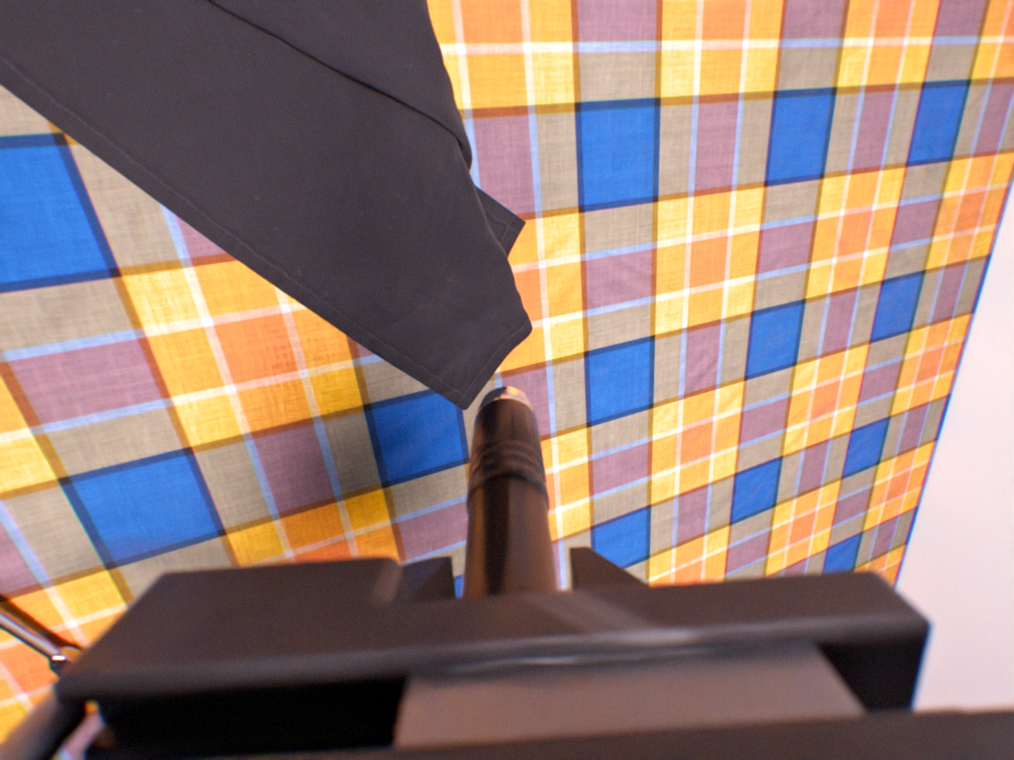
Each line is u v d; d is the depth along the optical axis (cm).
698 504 53.6
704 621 5.0
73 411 28.9
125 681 5.0
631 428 46.1
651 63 35.1
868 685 5.2
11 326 26.6
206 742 5.3
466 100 31.3
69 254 26.5
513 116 32.7
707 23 35.6
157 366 29.8
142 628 5.5
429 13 28.1
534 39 31.6
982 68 47.7
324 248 30.7
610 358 42.5
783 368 51.4
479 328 36.7
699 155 39.1
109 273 27.4
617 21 33.2
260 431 33.4
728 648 5.0
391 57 27.7
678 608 5.2
